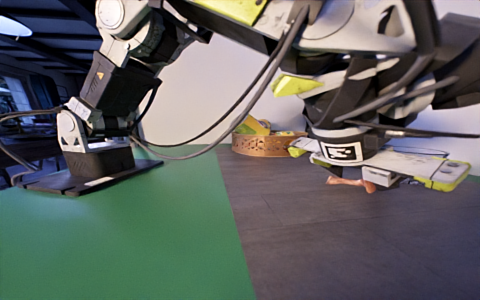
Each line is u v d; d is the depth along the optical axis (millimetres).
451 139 316
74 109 225
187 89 610
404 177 165
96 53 185
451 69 103
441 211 174
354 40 105
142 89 240
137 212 175
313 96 132
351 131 142
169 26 178
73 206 187
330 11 103
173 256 118
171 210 178
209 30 194
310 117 160
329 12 103
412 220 158
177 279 101
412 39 96
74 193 209
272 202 194
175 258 116
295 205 187
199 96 625
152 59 200
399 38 98
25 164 278
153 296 91
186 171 316
